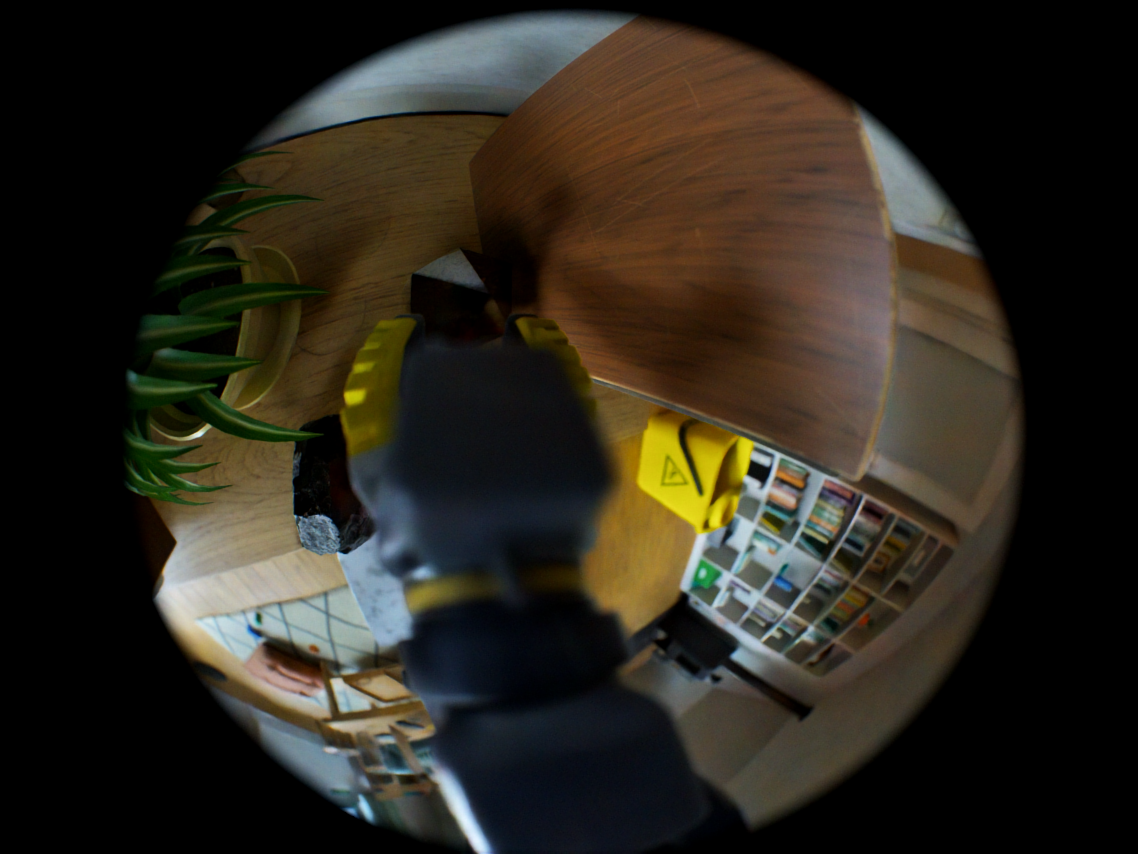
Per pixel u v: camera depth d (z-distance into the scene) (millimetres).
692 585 2584
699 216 77
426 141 137
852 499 1203
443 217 196
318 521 144
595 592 1762
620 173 88
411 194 166
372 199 147
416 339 100
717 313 95
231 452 142
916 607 718
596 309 149
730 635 2586
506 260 200
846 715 655
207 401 52
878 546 974
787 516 1601
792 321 72
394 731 606
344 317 187
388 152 124
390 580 446
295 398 181
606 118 68
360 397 74
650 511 1720
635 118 60
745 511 1954
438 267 136
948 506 548
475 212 209
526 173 129
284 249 118
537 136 101
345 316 187
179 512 86
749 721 1849
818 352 68
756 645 2252
